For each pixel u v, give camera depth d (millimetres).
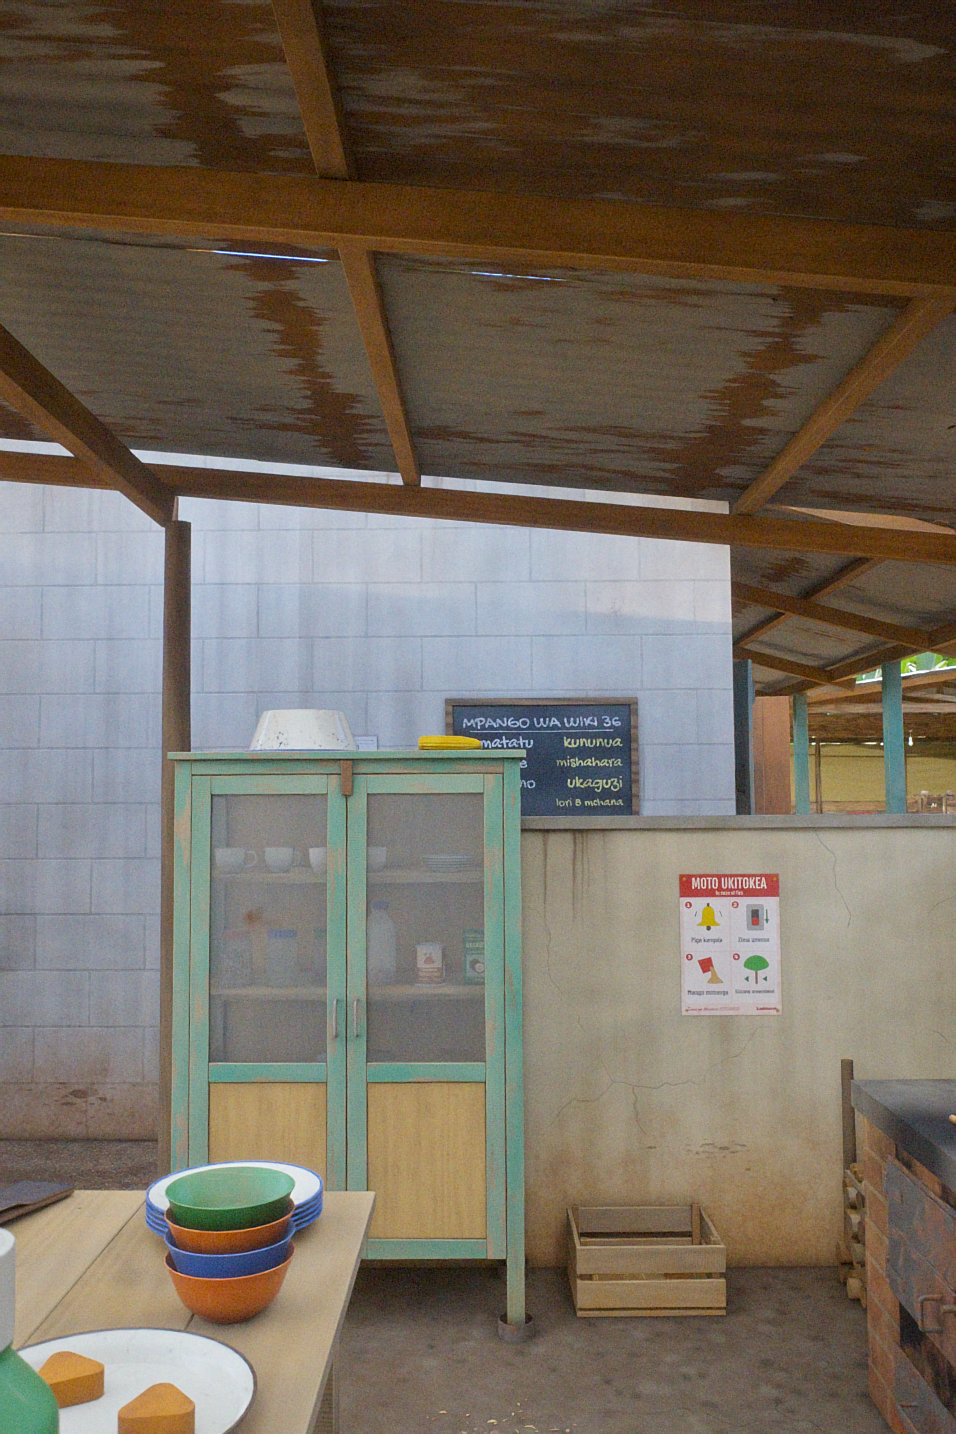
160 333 2681
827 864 3517
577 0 1451
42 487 4964
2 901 4839
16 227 2219
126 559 4936
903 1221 2421
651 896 3517
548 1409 2632
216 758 3085
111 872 4841
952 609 5999
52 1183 1748
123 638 4912
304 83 1586
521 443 3273
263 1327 1304
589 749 4842
